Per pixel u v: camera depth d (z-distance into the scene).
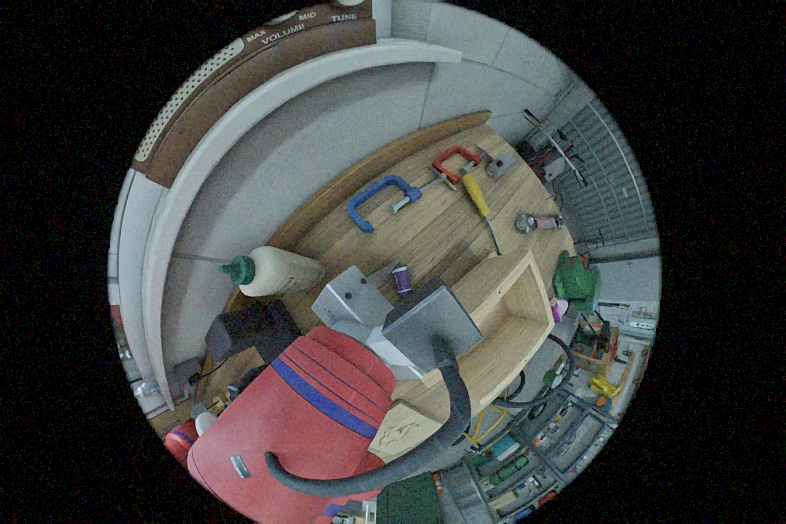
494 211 0.278
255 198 0.138
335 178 0.219
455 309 0.066
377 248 0.275
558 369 1.066
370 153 0.225
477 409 0.260
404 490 0.801
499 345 0.207
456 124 0.242
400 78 0.095
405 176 0.281
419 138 0.236
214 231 0.112
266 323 0.205
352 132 0.158
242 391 0.057
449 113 0.211
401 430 0.244
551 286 0.271
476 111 0.232
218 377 0.260
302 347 0.085
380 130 0.184
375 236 0.276
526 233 0.256
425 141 0.257
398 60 0.050
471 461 0.962
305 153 0.142
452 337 0.069
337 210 0.278
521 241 0.276
